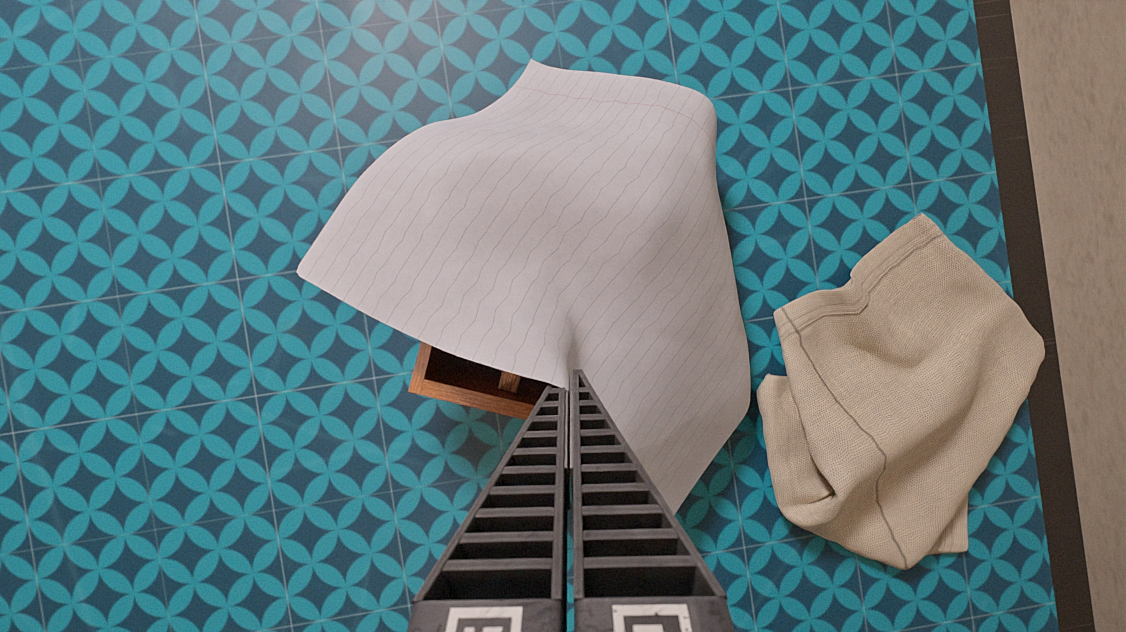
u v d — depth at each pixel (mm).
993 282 321
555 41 316
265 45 308
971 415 317
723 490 323
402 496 313
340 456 312
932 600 330
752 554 324
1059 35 540
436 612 117
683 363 258
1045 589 333
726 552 323
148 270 306
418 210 222
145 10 305
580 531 134
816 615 326
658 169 239
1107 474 574
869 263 324
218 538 308
